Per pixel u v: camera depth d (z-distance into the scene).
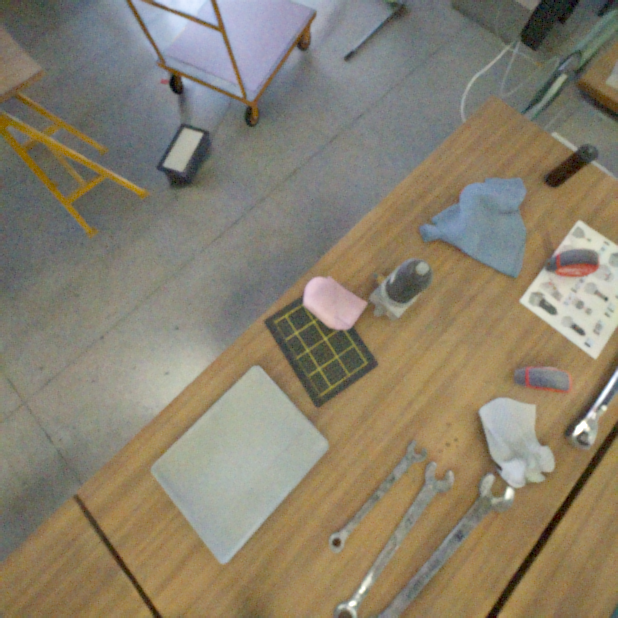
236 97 1.645
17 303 1.527
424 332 0.641
